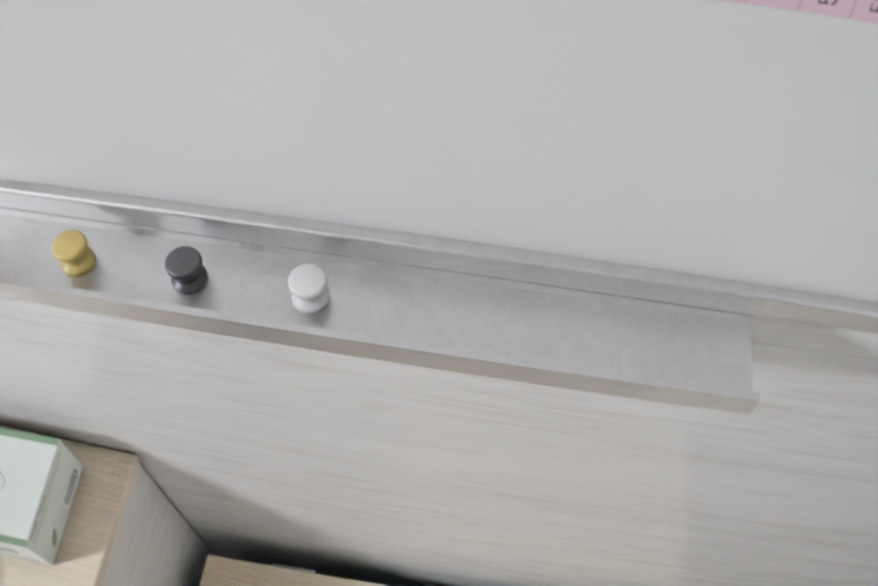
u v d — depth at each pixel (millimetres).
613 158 386
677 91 345
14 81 407
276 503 986
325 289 456
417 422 711
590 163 392
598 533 884
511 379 451
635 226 424
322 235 464
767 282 443
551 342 458
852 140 347
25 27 373
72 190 478
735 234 415
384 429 736
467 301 471
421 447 757
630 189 402
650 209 411
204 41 366
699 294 450
